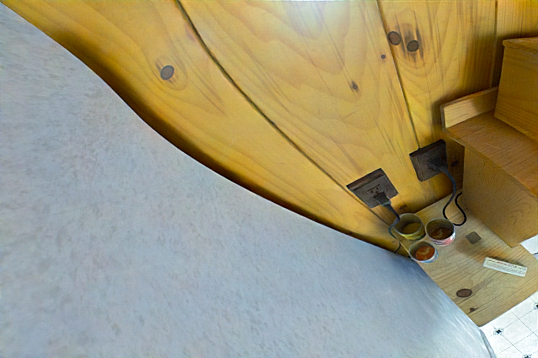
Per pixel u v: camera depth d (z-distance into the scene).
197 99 0.118
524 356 0.998
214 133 0.165
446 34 0.217
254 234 0.172
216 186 0.154
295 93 0.195
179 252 0.075
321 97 0.221
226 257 0.116
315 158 0.302
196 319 0.053
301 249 0.239
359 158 0.361
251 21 0.084
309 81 0.192
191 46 0.060
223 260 0.111
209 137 0.164
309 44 0.150
